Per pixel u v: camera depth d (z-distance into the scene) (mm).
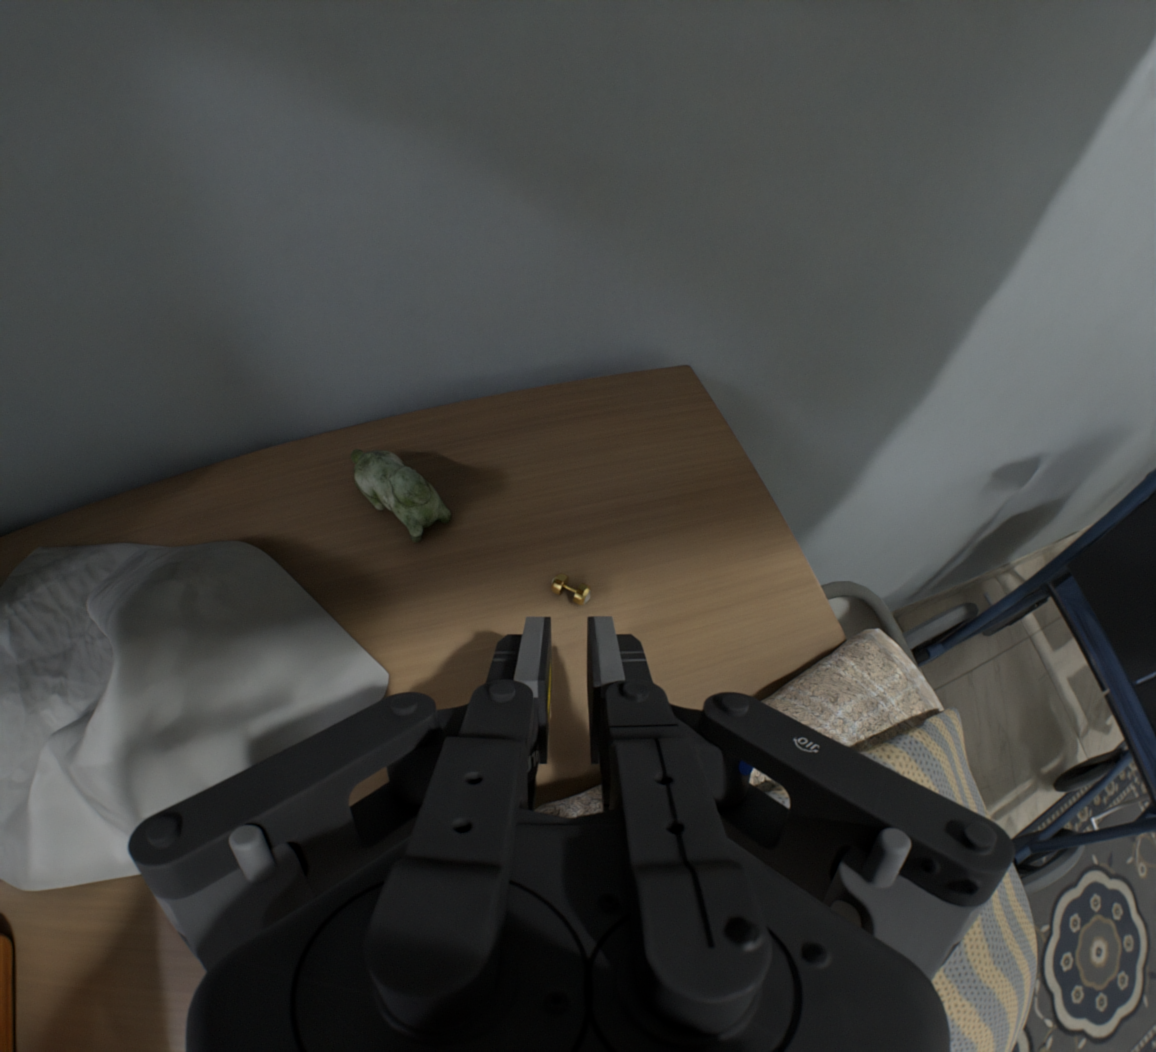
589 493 215
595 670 106
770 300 259
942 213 215
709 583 191
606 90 153
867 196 205
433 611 187
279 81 122
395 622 185
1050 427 480
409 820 86
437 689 171
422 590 192
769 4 125
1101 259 249
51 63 83
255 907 52
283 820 64
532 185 183
